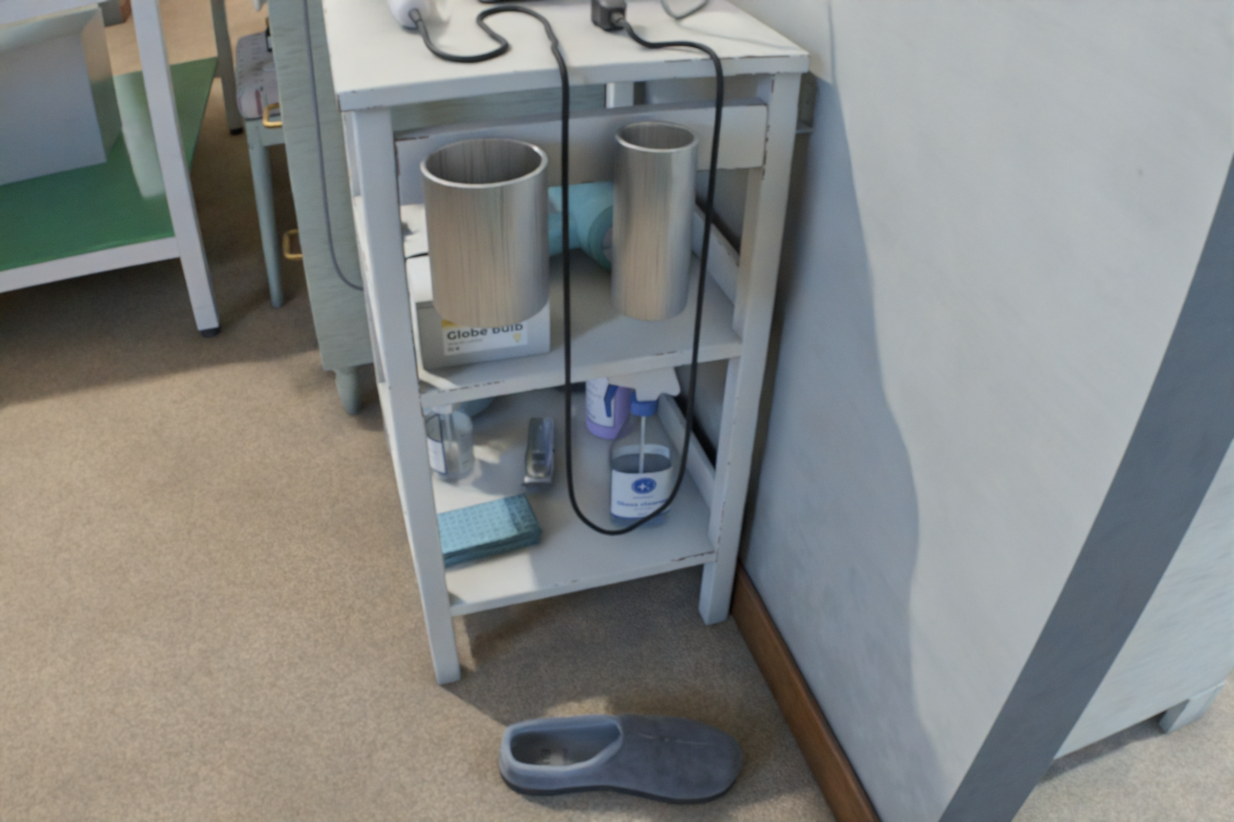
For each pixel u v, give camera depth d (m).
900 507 0.817
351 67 0.723
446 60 0.733
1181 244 0.462
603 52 0.752
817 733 1.041
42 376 1.635
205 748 1.067
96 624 1.199
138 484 1.419
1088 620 0.663
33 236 1.588
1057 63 0.524
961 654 0.754
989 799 0.835
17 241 1.575
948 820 0.832
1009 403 0.645
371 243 0.778
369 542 1.345
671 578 1.310
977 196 0.634
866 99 0.745
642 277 0.788
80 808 0.982
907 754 0.867
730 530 1.140
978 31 0.588
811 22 0.800
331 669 1.171
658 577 1.311
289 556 1.317
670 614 1.261
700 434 1.293
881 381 0.813
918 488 0.783
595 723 1.063
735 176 1.028
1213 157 0.426
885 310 0.785
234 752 1.066
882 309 0.790
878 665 0.902
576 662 1.196
